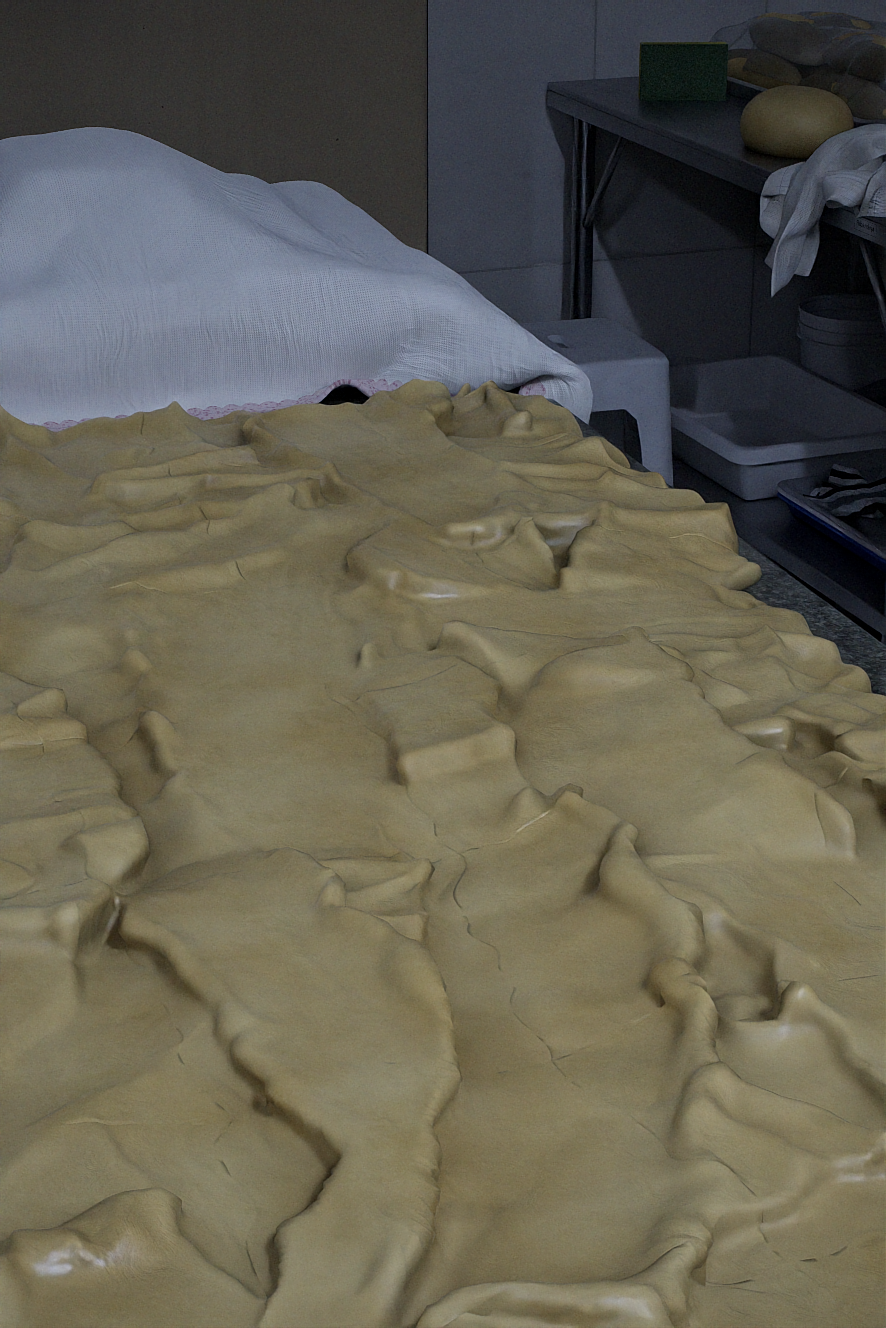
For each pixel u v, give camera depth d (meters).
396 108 3.430
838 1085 1.141
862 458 3.980
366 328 2.159
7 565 1.753
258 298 2.140
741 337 4.601
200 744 1.478
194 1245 1.021
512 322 2.197
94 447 2.001
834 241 4.600
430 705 1.502
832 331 4.308
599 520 1.792
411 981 1.178
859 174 3.307
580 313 4.355
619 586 1.712
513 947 1.262
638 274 4.478
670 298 4.518
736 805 1.371
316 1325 0.965
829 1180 1.063
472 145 4.274
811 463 3.946
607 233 4.426
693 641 1.629
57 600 1.682
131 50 3.269
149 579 1.695
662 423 3.862
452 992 1.225
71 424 2.116
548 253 4.398
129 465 1.958
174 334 2.122
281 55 3.345
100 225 2.154
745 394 4.372
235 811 1.397
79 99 3.268
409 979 1.179
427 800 1.408
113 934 1.268
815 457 3.942
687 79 4.064
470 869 1.345
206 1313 0.972
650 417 3.852
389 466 1.943
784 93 3.649
